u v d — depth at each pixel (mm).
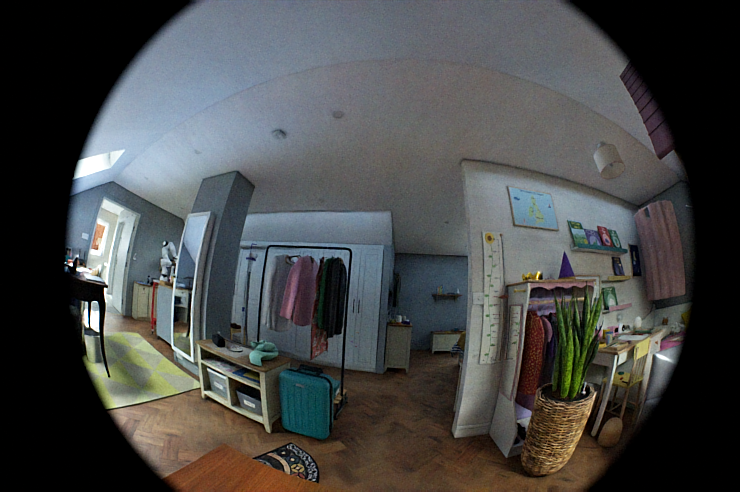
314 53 711
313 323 1665
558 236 1445
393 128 1433
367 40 636
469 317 1420
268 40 489
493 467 689
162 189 2045
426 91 1055
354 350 2969
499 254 1456
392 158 1810
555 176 1581
